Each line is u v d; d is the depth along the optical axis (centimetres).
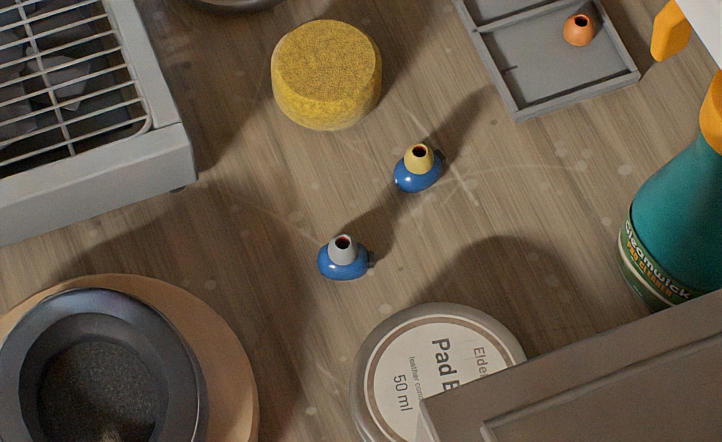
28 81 66.2
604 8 70.6
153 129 64.5
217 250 65.3
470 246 65.3
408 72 69.1
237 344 61.5
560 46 69.4
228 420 60.1
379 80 66.9
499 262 65.0
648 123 67.9
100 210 65.2
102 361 60.3
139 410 59.4
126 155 62.8
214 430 59.9
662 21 53.3
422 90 68.7
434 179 66.0
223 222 65.9
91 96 64.1
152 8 70.7
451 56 69.5
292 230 65.7
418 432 44.2
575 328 63.7
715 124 51.8
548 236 65.5
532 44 69.4
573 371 42.8
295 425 61.9
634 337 43.2
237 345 61.5
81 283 62.7
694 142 56.2
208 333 61.7
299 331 63.6
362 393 59.9
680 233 58.2
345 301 64.2
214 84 68.9
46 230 64.9
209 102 68.5
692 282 59.5
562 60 69.0
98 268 64.9
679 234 58.2
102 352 60.4
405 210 66.1
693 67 69.2
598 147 67.4
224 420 60.1
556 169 66.9
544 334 63.5
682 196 56.9
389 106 68.4
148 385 59.8
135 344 59.8
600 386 42.5
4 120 65.3
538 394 42.5
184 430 57.7
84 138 66.0
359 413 59.5
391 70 69.2
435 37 70.0
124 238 65.5
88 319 59.9
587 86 68.4
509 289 64.4
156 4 70.8
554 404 42.3
